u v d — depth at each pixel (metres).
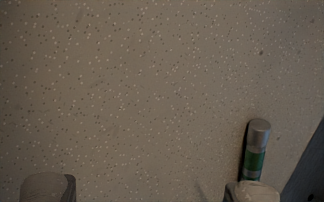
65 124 0.214
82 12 0.193
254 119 0.287
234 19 0.242
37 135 0.208
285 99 0.298
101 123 0.225
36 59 0.191
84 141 0.224
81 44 0.200
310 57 0.294
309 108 0.319
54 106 0.206
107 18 0.201
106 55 0.209
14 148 0.204
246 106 0.279
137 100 0.231
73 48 0.198
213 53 0.245
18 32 0.181
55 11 0.186
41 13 0.183
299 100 0.308
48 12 0.184
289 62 0.283
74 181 0.117
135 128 0.238
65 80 0.203
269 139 0.308
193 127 0.261
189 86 0.246
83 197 0.240
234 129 0.282
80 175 0.232
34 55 0.190
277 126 0.306
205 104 0.258
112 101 0.223
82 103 0.214
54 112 0.207
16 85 0.191
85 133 0.222
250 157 0.289
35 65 0.192
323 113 0.333
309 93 0.311
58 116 0.210
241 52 0.256
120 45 0.211
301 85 0.301
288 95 0.298
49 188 0.110
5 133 0.198
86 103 0.215
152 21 0.215
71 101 0.210
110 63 0.212
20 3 0.176
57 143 0.216
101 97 0.218
